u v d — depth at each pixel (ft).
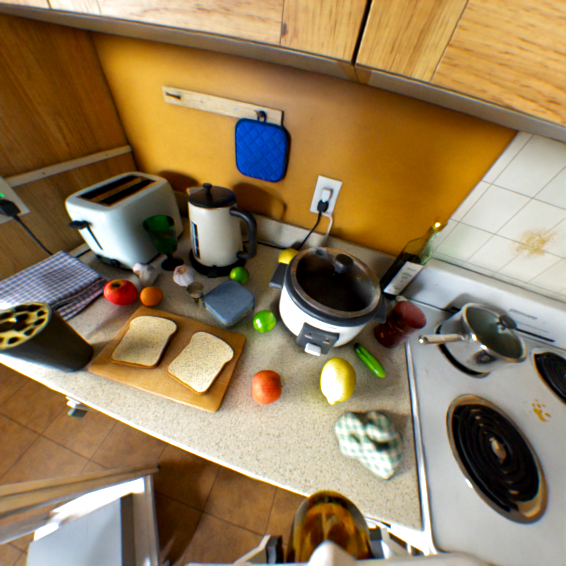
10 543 2.162
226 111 1.583
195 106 1.611
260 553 0.445
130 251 1.655
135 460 2.925
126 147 2.012
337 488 1.051
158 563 2.085
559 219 1.447
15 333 0.872
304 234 2.213
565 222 1.447
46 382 1.134
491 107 0.589
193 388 1.195
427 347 1.808
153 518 2.303
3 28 1.069
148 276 1.642
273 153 1.694
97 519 2.001
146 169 2.237
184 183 2.239
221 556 2.433
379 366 1.495
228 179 2.065
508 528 1.023
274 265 2.195
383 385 1.498
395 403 1.419
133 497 2.365
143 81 1.608
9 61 1.135
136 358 1.246
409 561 0.319
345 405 1.361
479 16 0.426
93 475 1.636
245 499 2.858
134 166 2.213
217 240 1.704
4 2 0.637
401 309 1.544
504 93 0.499
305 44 0.545
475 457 1.216
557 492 1.169
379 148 1.522
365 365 1.588
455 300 2.042
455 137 1.337
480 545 0.963
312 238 2.221
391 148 1.499
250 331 1.626
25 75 1.219
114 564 1.822
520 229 1.582
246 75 1.417
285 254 2.020
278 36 0.547
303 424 1.243
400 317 1.495
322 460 1.129
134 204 1.542
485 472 1.165
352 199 1.867
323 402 1.353
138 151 2.099
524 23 0.413
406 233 1.943
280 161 1.728
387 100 1.309
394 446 1.147
